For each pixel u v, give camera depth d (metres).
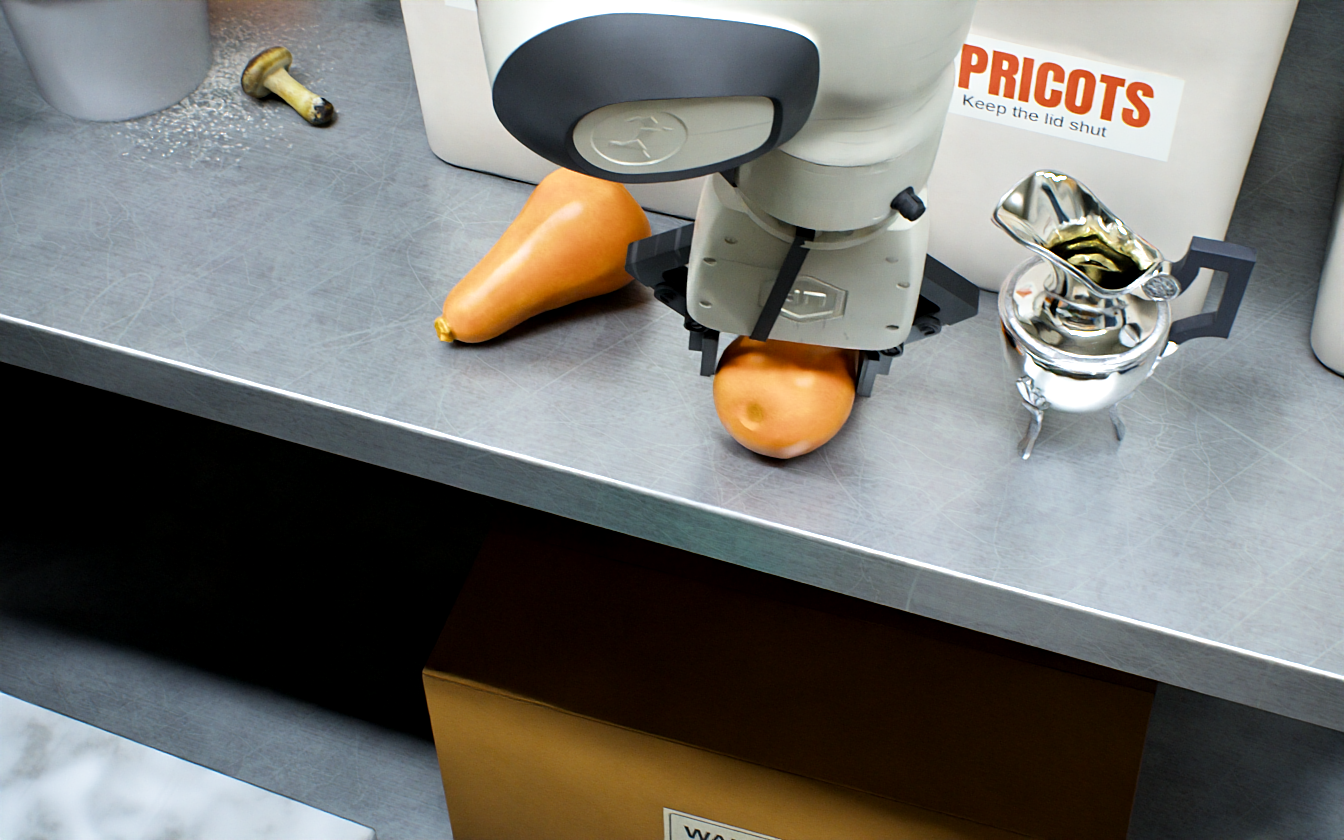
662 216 1.105
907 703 1.417
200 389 1.046
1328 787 1.665
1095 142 0.958
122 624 1.787
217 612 1.795
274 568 1.826
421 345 1.044
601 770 1.462
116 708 1.730
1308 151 1.134
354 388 1.025
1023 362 0.933
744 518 0.968
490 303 1.023
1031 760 1.386
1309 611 0.928
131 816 0.907
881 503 0.972
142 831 0.901
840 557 0.963
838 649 1.448
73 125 1.161
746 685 1.429
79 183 1.129
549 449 0.997
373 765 1.690
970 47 0.943
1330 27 1.206
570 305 1.062
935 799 1.367
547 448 0.997
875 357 0.940
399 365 1.035
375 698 1.733
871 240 0.830
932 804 1.364
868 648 1.448
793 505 0.972
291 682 1.745
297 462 1.908
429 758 1.694
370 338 1.048
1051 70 0.936
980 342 1.041
